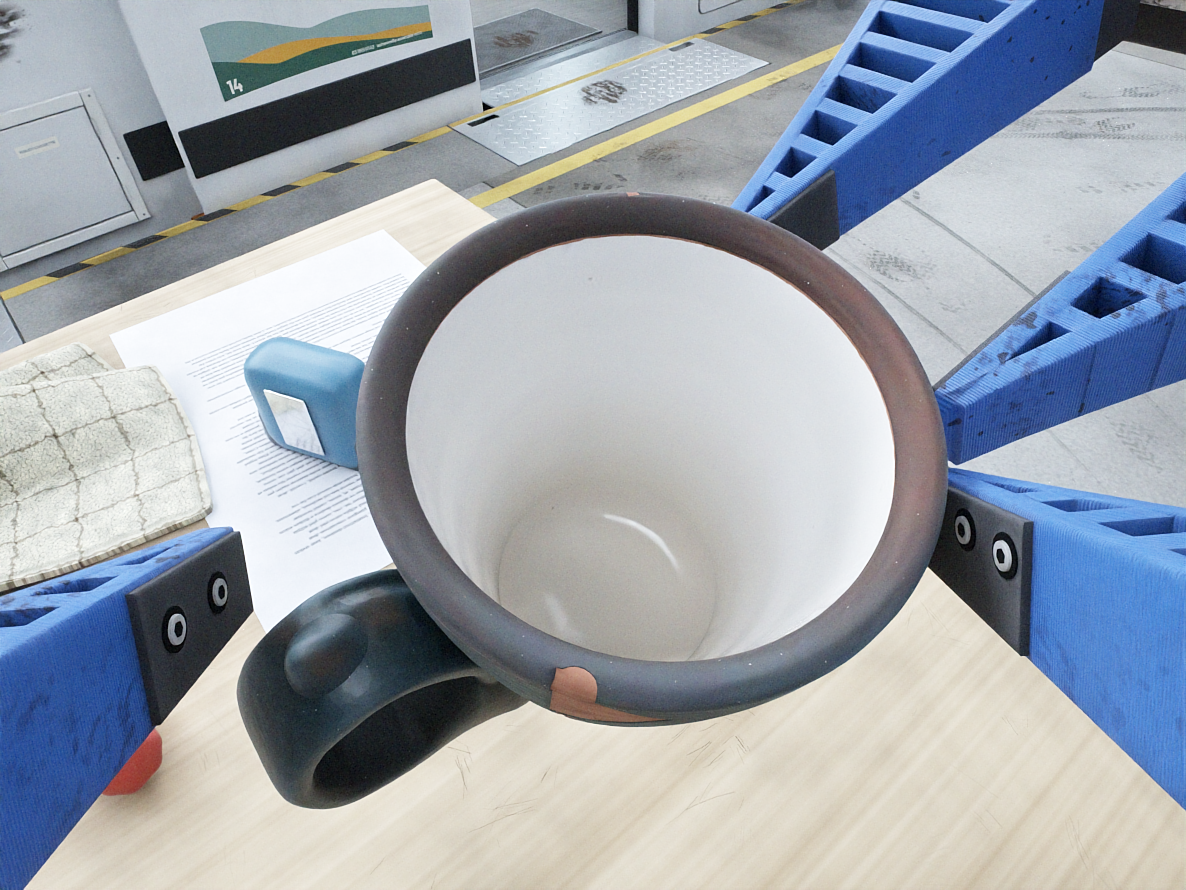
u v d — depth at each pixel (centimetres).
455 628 7.7
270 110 226.7
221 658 37.7
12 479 44.7
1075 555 7.1
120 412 47.5
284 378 41.7
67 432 45.9
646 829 31.5
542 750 33.9
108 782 7.2
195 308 57.7
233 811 32.7
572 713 9.0
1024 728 33.7
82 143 209.3
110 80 206.9
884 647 36.6
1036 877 29.7
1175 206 10.3
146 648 7.8
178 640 8.4
